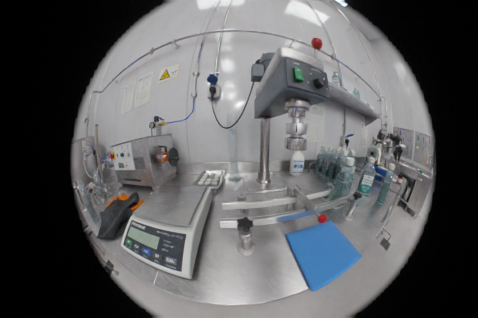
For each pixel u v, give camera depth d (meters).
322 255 0.164
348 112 0.799
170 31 0.288
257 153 0.782
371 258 0.355
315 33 0.487
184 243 0.162
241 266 0.169
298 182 0.586
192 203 0.276
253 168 0.738
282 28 0.473
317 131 0.800
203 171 0.664
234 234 0.262
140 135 0.581
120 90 0.353
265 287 0.118
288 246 0.218
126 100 0.431
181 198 0.292
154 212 0.203
